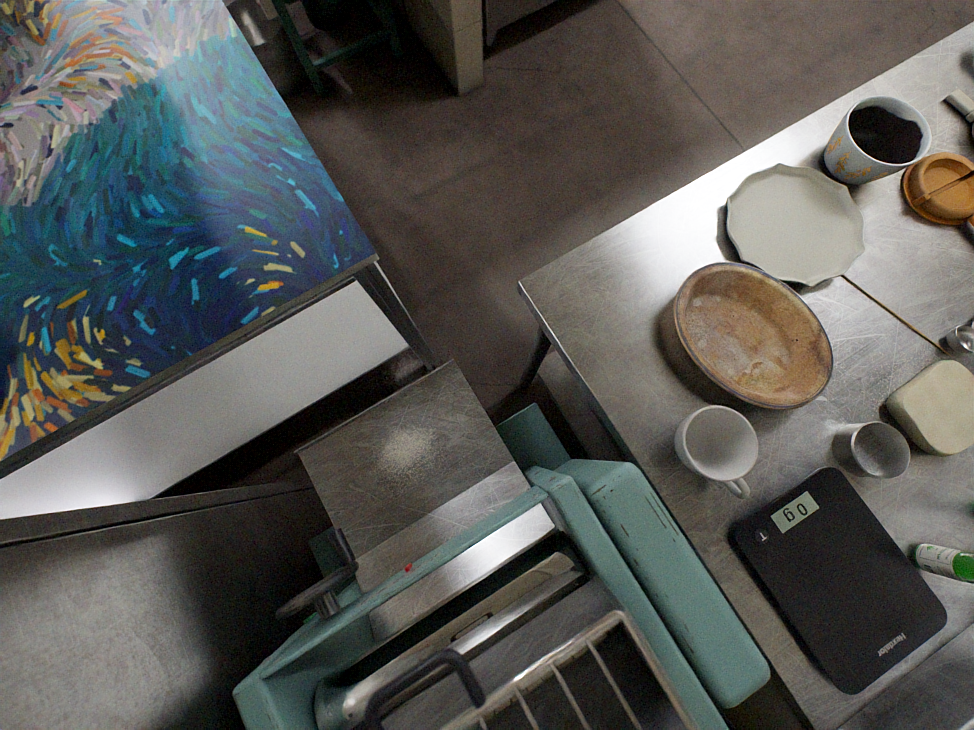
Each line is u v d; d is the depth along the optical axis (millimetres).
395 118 1682
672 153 1638
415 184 1616
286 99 1706
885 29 1762
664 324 599
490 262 1542
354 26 1786
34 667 353
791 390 552
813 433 564
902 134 620
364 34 1776
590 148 1645
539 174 1622
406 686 283
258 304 614
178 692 452
